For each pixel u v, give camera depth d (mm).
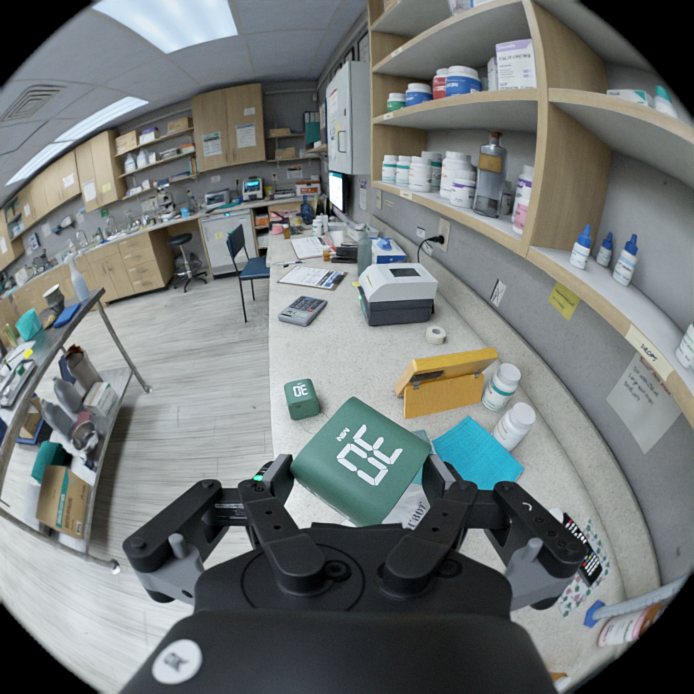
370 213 1541
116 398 1338
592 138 169
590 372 363
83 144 1531
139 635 412
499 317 622
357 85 641
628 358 267
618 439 278
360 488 116
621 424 276
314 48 1233
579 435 369
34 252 2249
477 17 125
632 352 257
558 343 449
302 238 1387
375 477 120
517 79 187
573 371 410
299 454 128
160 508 1065
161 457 1319
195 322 2430
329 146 1110
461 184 430
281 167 2883
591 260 285
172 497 1131
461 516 65
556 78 116
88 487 839
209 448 1403
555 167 211
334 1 516
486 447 437
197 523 73
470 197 442
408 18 302
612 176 203
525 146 372
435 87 396
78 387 1383
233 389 1769
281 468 120
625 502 209
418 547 52
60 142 1127
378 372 623
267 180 2959
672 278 146
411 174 590
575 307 388
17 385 522
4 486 661
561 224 270
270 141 2619
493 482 383
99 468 959
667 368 105
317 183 2720
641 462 209
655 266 178
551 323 463
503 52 167
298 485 416
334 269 1072
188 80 1384
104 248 2365
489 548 297
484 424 492
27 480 855
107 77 607
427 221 922
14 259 2055
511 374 467
